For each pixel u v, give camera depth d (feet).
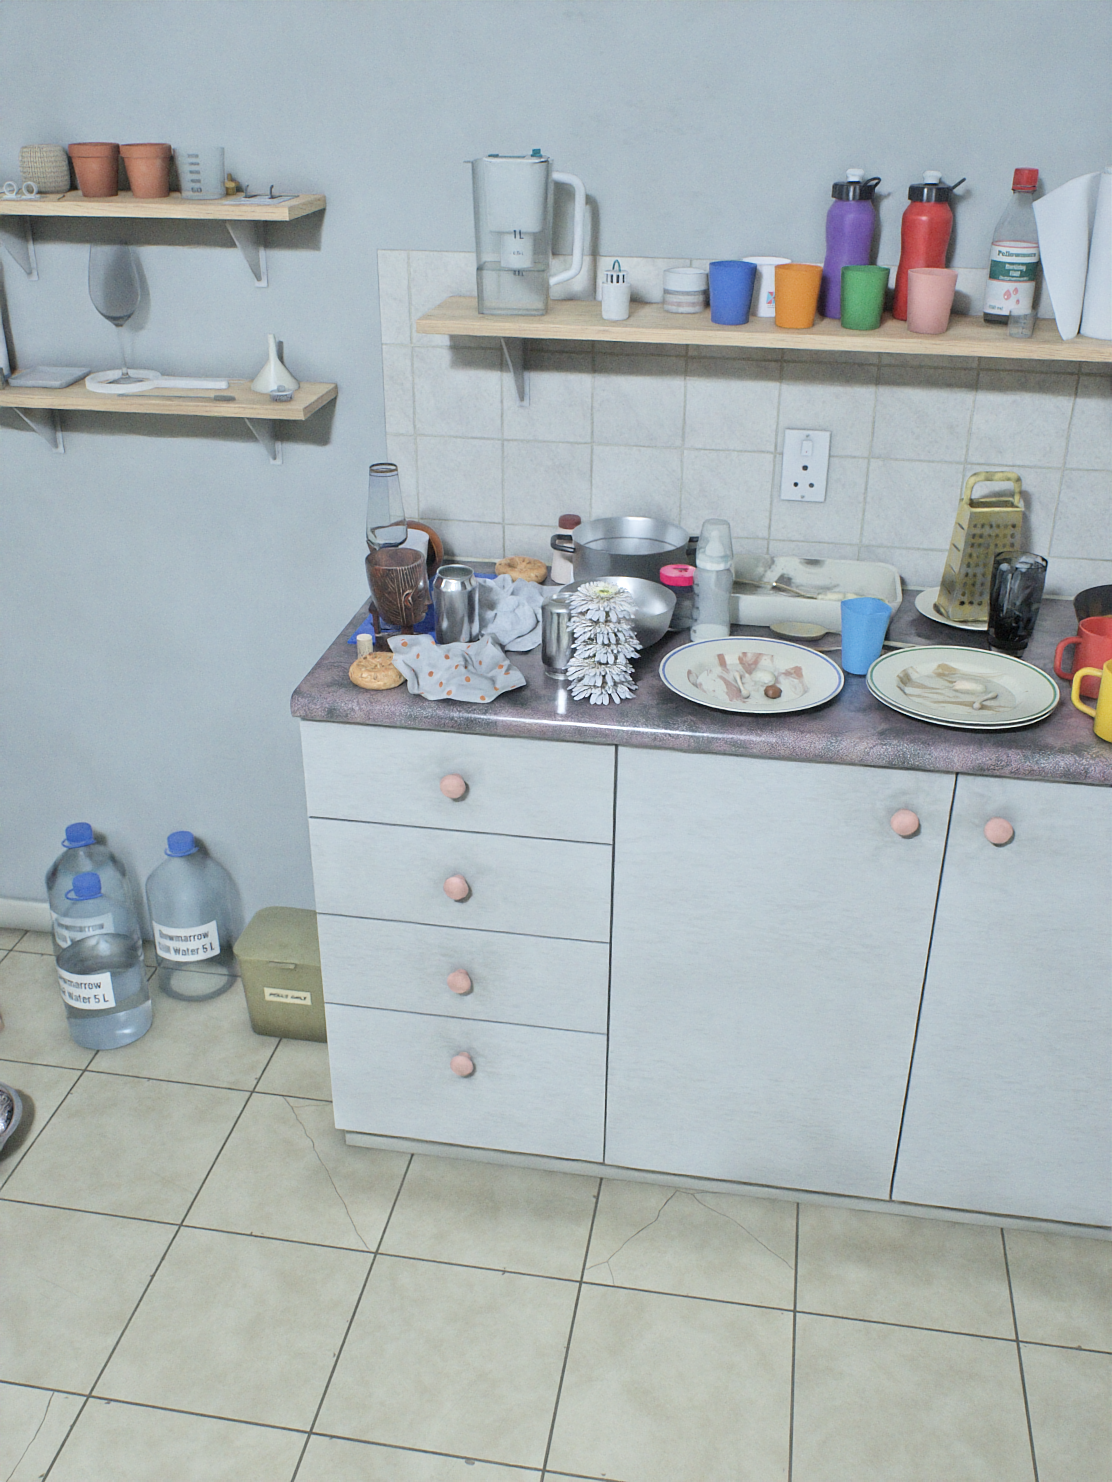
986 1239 7.447
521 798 6.622
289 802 9.129
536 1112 7.482
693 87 6.835
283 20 7.010
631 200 7.119
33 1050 8.779
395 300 7.550
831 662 6.667
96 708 9.055
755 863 6.565
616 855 6.674
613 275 6.760
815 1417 6.482
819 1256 7.341
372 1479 6.191
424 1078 7.507
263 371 7.608
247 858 9.389
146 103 7.303
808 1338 6.878
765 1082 7.133
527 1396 6.577
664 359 7.450
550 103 6.977
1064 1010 6.641
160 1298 7.070
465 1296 7.098
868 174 6.878
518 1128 7.554
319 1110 8.314
